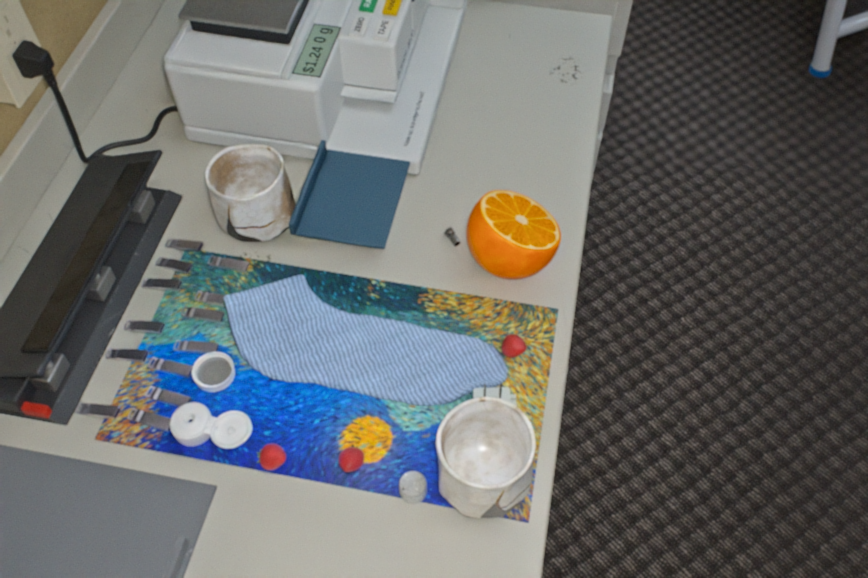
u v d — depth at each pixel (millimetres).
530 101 1069
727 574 1599
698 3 2604
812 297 1967
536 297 894
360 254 928
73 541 668
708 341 1898
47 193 980
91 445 797
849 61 2443
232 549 739
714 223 2097
